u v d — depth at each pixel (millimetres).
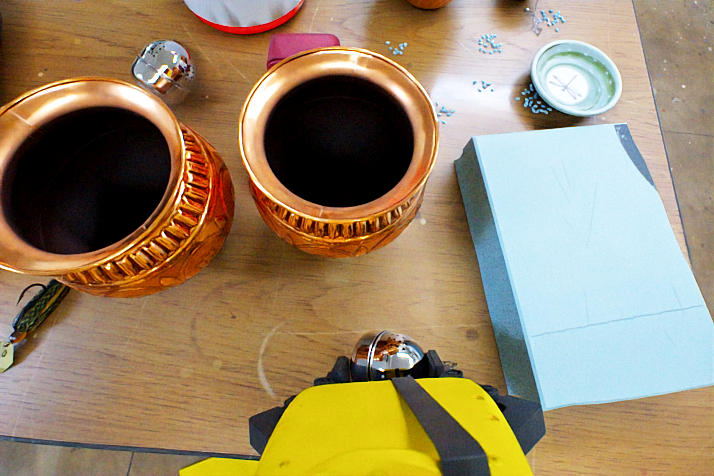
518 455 100
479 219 288
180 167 171
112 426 249
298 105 252
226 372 263
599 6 396
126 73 340
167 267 195
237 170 314
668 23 1392
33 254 162
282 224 202
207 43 356
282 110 245
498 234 256
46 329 266
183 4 370
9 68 336
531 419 148
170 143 183
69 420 249
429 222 307
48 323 268
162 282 200
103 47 348
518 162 273
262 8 328
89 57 344
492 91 352
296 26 368
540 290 243
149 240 180
